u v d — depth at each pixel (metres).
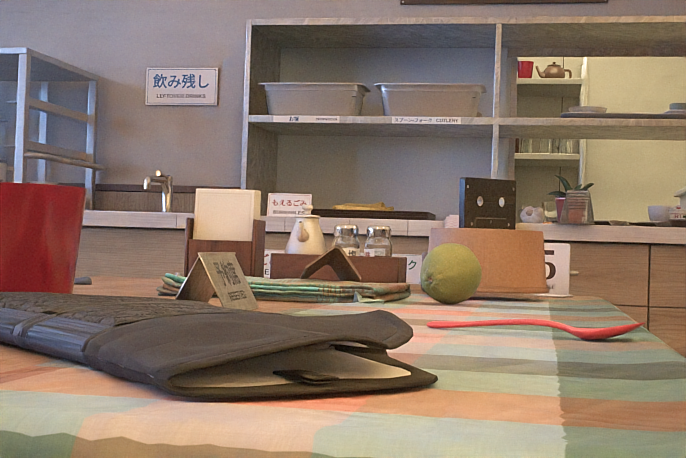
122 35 3.388
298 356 0.484
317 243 1.426
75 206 0.741
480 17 3.003
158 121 3.359
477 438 0.294
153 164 3.359
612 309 1.044
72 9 3.422
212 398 0.375
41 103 3.043
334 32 3.194
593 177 5.688
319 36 3.262
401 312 0.917
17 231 0.715
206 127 3.329
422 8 3.209
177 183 3.343
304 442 0.292
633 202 5.647
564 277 1.372
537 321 0.703
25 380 0.406
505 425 0.338
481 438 0.294
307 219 1.432
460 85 3.043
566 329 0.690
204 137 3.330
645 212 5.634
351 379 0.408
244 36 3.312
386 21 3.054
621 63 5.674
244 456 0.291
